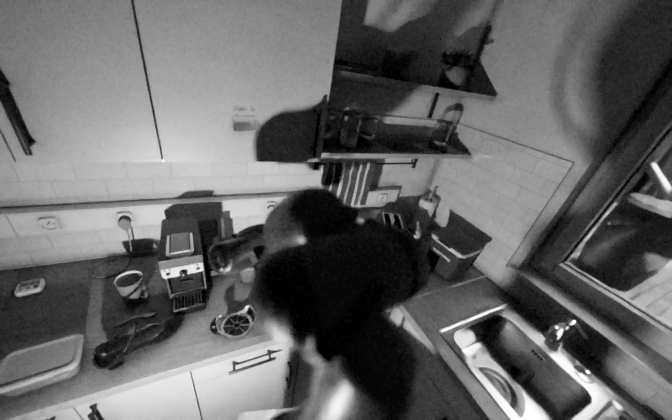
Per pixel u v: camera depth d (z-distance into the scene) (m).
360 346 0.260
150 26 0.601
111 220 1.034
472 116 1.464
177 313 0.948
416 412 1.201
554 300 1.154
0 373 0.681
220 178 1.175
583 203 1.135
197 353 0.859
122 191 1.040
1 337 0.807
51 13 0.532
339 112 1.244
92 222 1.009
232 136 0.800
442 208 1.702
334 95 1.199
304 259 0.258
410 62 1.067
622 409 0.924
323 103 0.863
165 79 0.662
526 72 1.203
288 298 0.233
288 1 0.682
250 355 0.984
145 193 1.079
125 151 0.707
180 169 1.086
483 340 1.284
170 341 0.878
